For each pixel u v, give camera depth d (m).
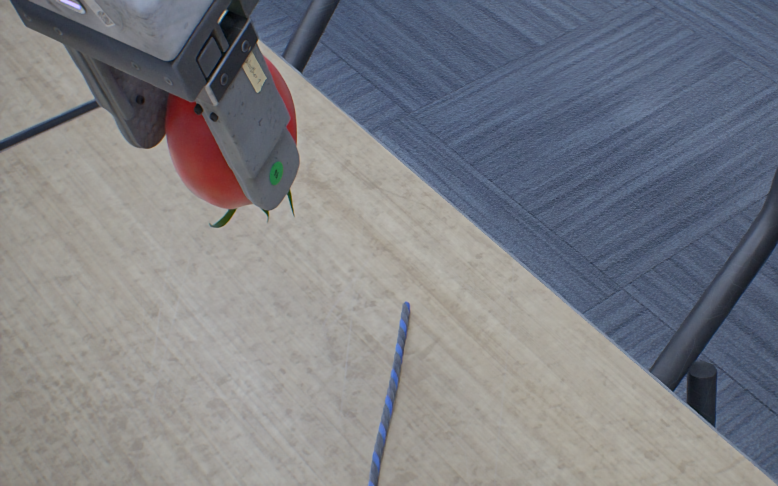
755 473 0.711
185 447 0.731
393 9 2.609
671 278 2.060
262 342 0.786
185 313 0.804
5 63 0.994
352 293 0.814
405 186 0.885
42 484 0.715
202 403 0.753
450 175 2.246
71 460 0.726
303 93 0.961
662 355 1.076
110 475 0.718
